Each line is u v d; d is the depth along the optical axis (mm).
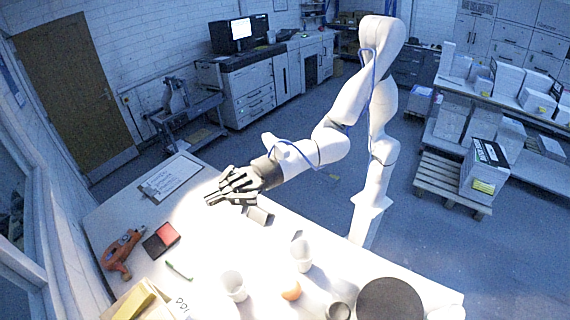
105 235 811
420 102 2894
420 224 1735
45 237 517
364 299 555
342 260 705
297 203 2056
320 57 4000
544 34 1999
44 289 362
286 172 494
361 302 549
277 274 684
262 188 475
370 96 518
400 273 640
